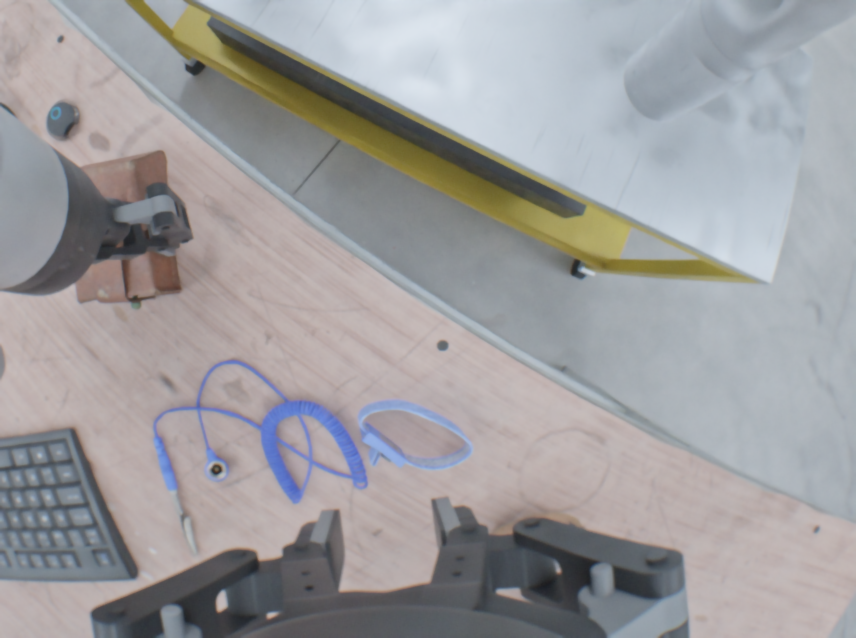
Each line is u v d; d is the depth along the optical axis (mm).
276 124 1221
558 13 550
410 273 1068
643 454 257
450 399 289
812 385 830
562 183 478
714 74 366
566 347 973
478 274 1056
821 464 726
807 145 1086
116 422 287
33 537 226
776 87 495
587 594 63
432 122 518
